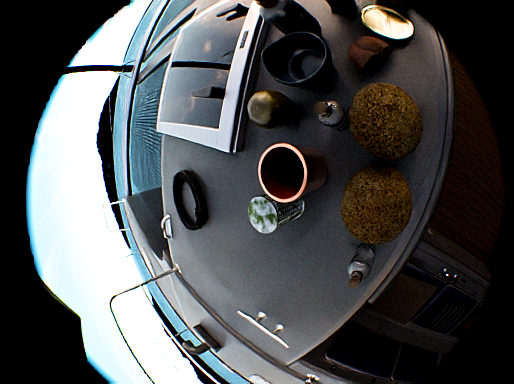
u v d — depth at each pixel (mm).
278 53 252
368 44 148
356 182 214
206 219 592
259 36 277
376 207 184
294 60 264
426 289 462
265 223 299
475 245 487
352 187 218
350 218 216
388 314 578
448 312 351
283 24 179
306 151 249
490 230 354
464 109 394
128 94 2149
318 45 213
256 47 292
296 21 169
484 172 386
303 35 200
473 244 505
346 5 128
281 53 254
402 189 173
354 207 209
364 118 170
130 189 3104
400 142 154
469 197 535
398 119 140
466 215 566
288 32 206
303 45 232
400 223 175
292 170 338
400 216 173
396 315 547
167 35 1206
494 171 288
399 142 154
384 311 595
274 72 266
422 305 472
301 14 154
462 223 597
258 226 311
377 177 192
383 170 192
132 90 2161
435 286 439
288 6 134
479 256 438
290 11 144
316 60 240
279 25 184
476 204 485
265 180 285
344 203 231
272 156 281
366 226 196
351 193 217
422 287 478
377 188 184
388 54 154
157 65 1377
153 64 1433
